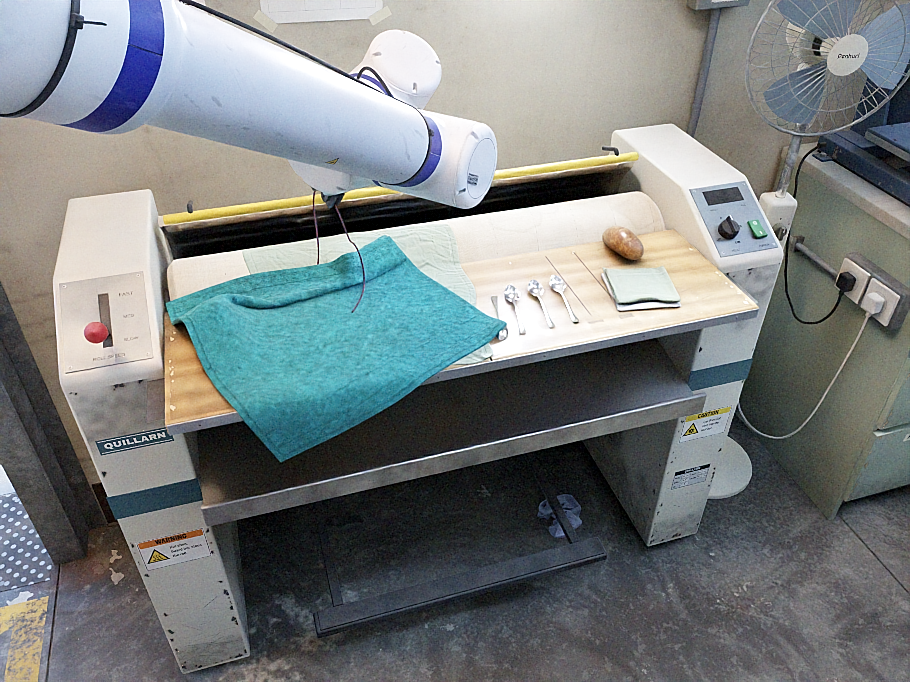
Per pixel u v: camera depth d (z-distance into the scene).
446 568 2.007
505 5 1.598
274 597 1.936
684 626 1.877
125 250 1.326
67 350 1.203
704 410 1.727
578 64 1.728
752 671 1.785
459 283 1.418
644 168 1.664
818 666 1.796
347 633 1.857
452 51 1.622
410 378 1.201
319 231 1.588
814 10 1.465
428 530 2.105
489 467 2.292
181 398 1.163
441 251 1.471
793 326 2.135
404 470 1.435
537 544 2.070
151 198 1.496
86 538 2.059
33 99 0.416
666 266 1.470
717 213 1.516
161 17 0.454
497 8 1.597
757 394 2.353
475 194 0.883
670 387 1.643
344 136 0.669
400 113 0.753
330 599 1.932
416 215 1.634
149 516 1.405
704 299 1.382
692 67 1.822
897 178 1.782
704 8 1.692
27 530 2.097
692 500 1.937
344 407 1.182
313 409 1.167
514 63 1.680
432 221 1.659
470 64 1.651
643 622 1.885
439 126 0.838
